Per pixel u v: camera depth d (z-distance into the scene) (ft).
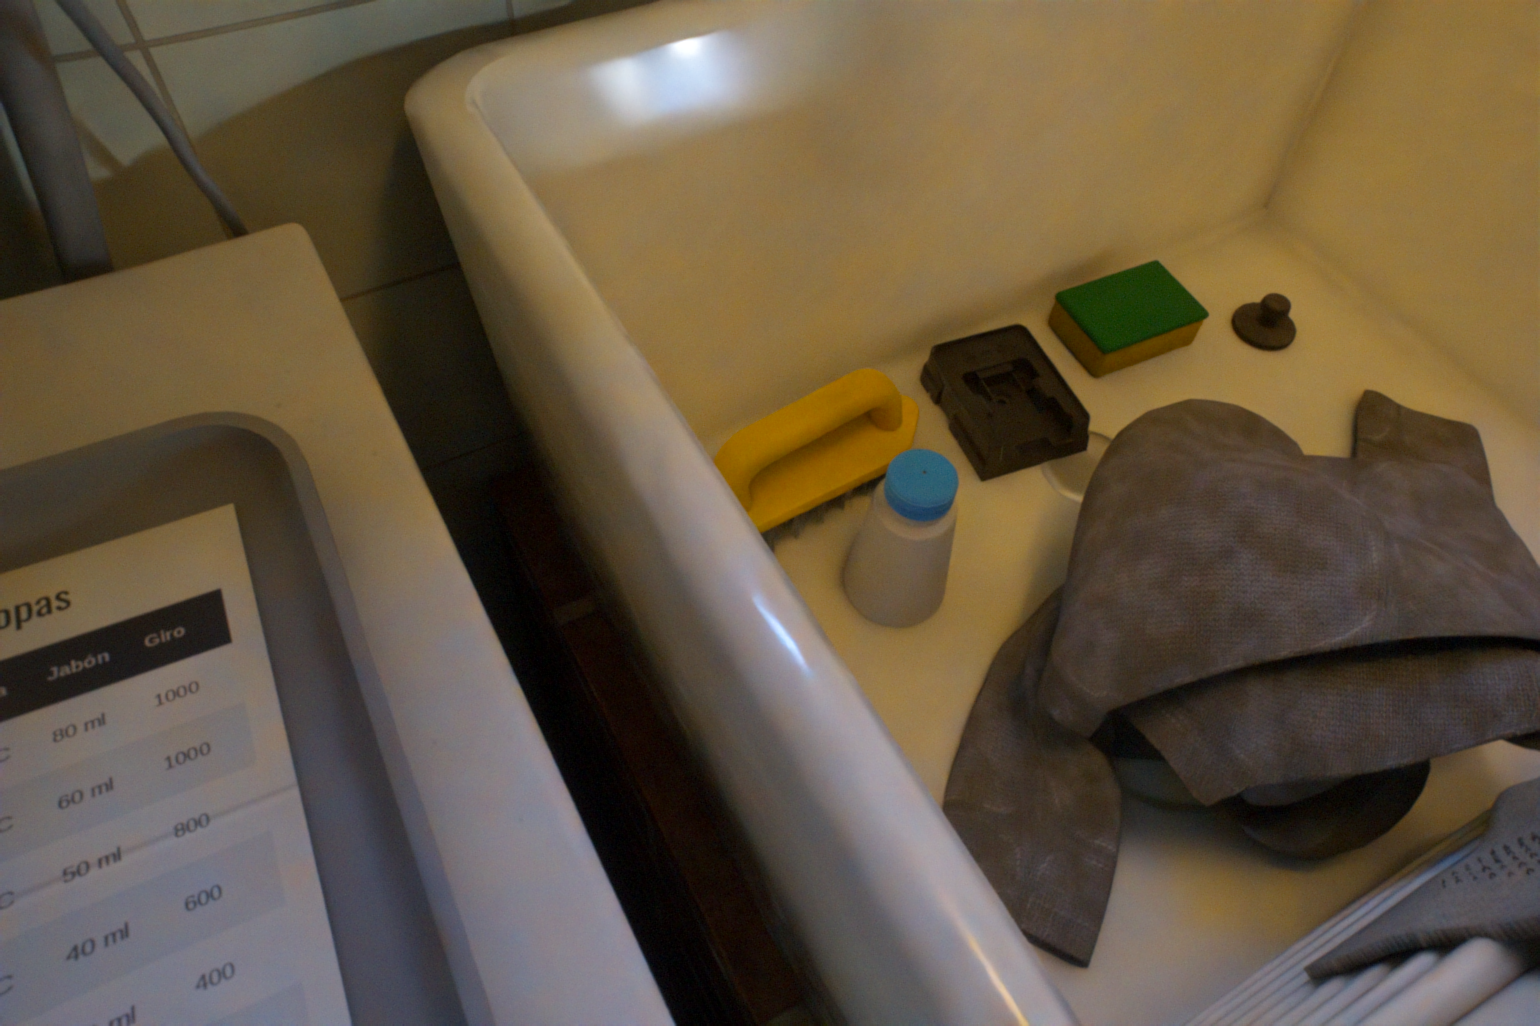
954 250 2.334
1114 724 1.946
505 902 0.960
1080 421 2.300
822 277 2.176
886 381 2.105
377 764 0.984
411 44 1.589
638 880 2.651
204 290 1.388
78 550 1.140
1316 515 1.609
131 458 1.169
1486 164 2.376
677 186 1.840
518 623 2.873
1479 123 2.364
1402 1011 0.994
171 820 0.973
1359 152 2.603
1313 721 1.529
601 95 1.653
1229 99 2.477
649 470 1.138
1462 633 1.481
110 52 1.110
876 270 2.246
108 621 1.087
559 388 1.300
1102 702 1.722
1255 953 1.750
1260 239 2.821
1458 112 2.392
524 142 1.640
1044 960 1.725
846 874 0.958
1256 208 2.858
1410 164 2.509
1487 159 2.371
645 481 1.139
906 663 2.026
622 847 2.707
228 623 1.092
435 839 0.990
